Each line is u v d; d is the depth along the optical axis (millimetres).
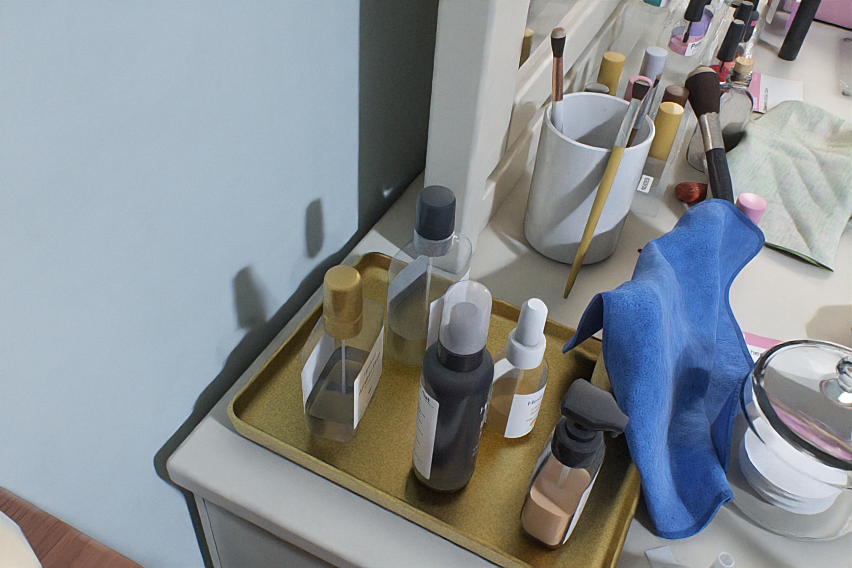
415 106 622
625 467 439
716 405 479
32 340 319
